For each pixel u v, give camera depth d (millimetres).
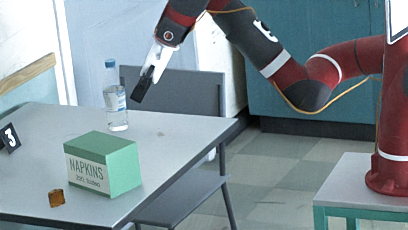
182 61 4751
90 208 2854
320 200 2786
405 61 2696
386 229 4233
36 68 3752
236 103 5257
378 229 4240
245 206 4540
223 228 4372
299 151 5028
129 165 2920
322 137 5151
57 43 3890
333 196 2798
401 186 2781
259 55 2916
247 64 5108
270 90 5103
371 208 2741
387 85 2739
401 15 2637
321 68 2985
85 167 2929
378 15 4749
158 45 2813
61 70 3924
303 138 5169
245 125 5357
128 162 2916
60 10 3868
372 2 4740
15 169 3148
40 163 3172
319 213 2799
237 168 4913
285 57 2929
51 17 3847
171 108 3735
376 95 4882
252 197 4615
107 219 2783
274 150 5066
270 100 5121
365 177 2863
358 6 4774
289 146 5094
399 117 2710
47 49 3839
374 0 4733
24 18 3707
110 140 2952
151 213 3469
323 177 4736
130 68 3781
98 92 4166
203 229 4380
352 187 2838
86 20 4051
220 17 2919
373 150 4960
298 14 4909
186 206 3494
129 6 4318
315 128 5151
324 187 2854
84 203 2886
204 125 3334
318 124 5137
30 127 3458
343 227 4282
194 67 4847
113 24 4235
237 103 5267
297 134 5203
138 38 4404
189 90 3689
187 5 2771
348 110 4966
